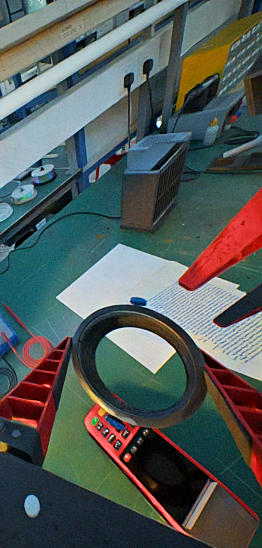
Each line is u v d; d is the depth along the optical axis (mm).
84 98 688
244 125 722
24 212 884
